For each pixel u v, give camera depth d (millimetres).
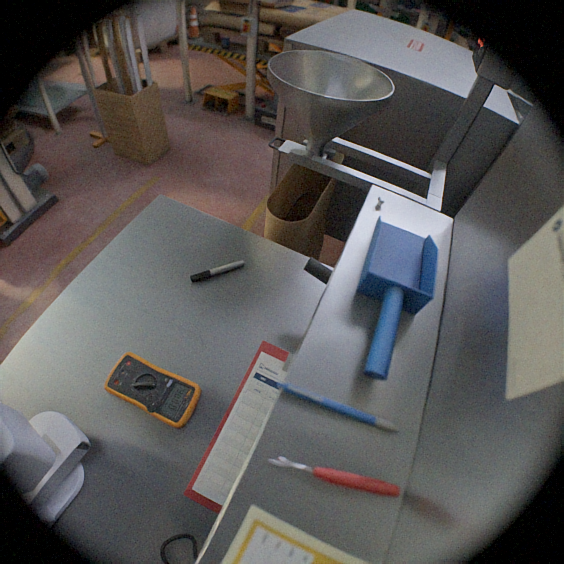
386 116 887
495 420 194
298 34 852
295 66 689
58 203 1885
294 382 309
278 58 643
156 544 412
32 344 556
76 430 423
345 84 713
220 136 2450
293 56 673
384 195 489
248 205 2030
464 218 433
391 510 252
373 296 371
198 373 567
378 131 938
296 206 1151
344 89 717
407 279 394
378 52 841
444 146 767
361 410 301
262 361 589
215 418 528
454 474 208
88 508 423
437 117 818
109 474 457
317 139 706
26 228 1736
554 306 179
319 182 1109
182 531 427
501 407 194
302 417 292
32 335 565
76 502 425
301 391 294
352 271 395
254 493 252
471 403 232
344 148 794
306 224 799
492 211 342
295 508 248
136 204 1937
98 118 2126
